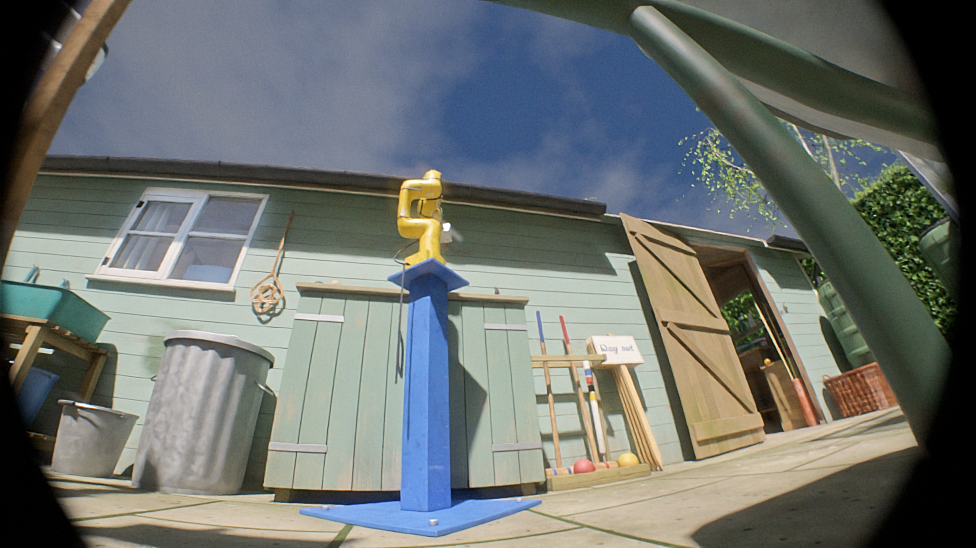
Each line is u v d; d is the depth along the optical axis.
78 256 1.502
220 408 1.031
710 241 2.871
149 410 0.949
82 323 1.151
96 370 1.204
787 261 3.069
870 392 1.819
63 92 0.249
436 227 1.308
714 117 0.147
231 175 1.828
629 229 2.327
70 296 1.080
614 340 1.889
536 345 1.907
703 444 1.572
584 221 2.584
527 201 2.221
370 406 1.131
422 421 0.895
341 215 2.098
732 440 1.688
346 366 1.187
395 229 2.133
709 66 0.146
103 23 0.278
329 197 2.156
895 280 0.085
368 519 0.649
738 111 0.134
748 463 0.988
